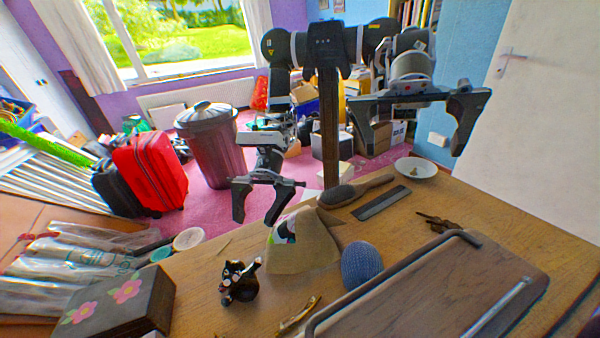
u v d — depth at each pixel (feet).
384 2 8.232
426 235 1.447
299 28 13.078
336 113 2.433
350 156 7.765
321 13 11.697
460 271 0.712
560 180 3.925
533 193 4.331
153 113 11.096
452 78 5.386
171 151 6.004
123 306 0.982
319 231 1.322
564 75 3.461
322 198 1.743
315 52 2.060
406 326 0.599
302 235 1.342
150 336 0.797
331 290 1.203
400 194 1.784
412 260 0.732
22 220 4.169
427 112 6.277
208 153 6.085
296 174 7.293
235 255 1.450
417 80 0.927
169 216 6.103
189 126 5.561
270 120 1.711
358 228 1.546
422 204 1.686
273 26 12.390
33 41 8.705
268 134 1.342
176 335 1.087
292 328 1.068
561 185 3.937
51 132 7.343
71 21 8.631
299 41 2.075
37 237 3.939
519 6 3.621
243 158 7.014
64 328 0.926
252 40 11.787
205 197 6.683
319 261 1.347
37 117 7.171
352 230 1.536
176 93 11.457
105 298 1.021
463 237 0.798
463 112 0.845
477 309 0.617
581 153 3.593
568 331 0.963
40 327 3.338
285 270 1.304
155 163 5.151
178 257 1.477
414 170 2.009
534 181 4.252
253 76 13.127
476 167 5.092
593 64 3.187
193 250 1.515
